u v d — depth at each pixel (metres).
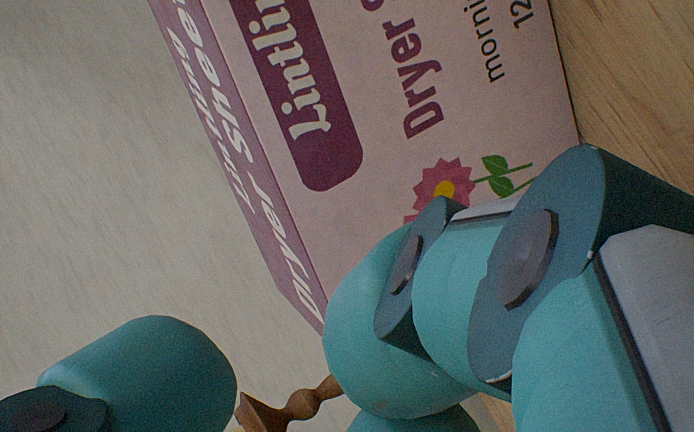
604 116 0.303
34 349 0.591
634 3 0.259
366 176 0.288
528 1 0.292
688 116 0.263
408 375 0.104
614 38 0.276
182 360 0.123
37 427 0.108
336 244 0.292
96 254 0.613
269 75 0.262
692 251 0.053
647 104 0.278
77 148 0.631
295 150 0.274
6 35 0.647
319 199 0.284
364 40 0.271
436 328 0.085
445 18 0.281
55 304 0.601
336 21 0.265
